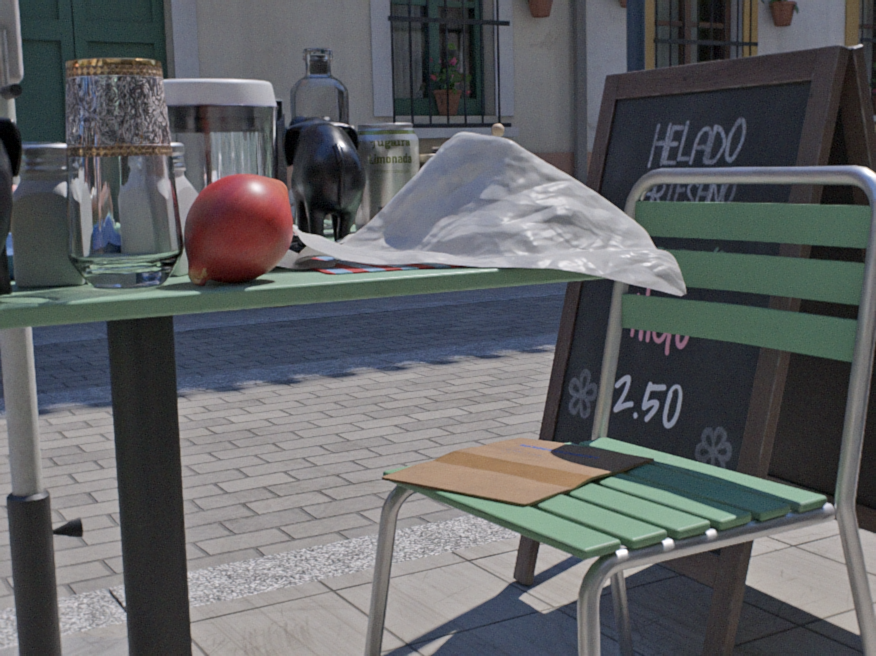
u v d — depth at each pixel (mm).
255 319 6283
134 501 1077
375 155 1136
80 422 3854
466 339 5422
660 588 2239
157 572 1087
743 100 1916
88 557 2513
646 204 1646
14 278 856
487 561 2415
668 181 1617
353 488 2993
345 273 836
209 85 911
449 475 1418
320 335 5664
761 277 1487
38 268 794
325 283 788
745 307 1499
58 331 6021
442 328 5795
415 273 830
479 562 2410
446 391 4216
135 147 743
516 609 2154
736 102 1930
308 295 783
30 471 1654
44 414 3995
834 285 1385
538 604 2175
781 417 2182
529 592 2238
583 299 2234
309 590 2275
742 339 1509
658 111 2112
